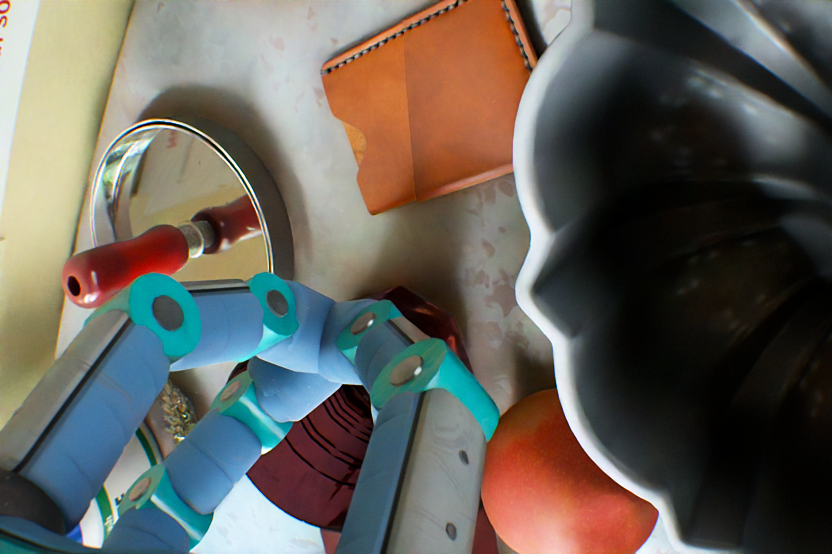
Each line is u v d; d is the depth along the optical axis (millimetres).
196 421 454
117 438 95
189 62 370
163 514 136
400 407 102
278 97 352
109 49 389
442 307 348
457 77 298
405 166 324
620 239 269
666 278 277
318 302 146
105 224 421
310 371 150
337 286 372
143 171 401
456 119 304
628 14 210
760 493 239
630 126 260
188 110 380
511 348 339
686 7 242
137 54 384
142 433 473
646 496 223
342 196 353
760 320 273
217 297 124
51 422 87
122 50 388
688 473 237
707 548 219
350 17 321
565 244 226
